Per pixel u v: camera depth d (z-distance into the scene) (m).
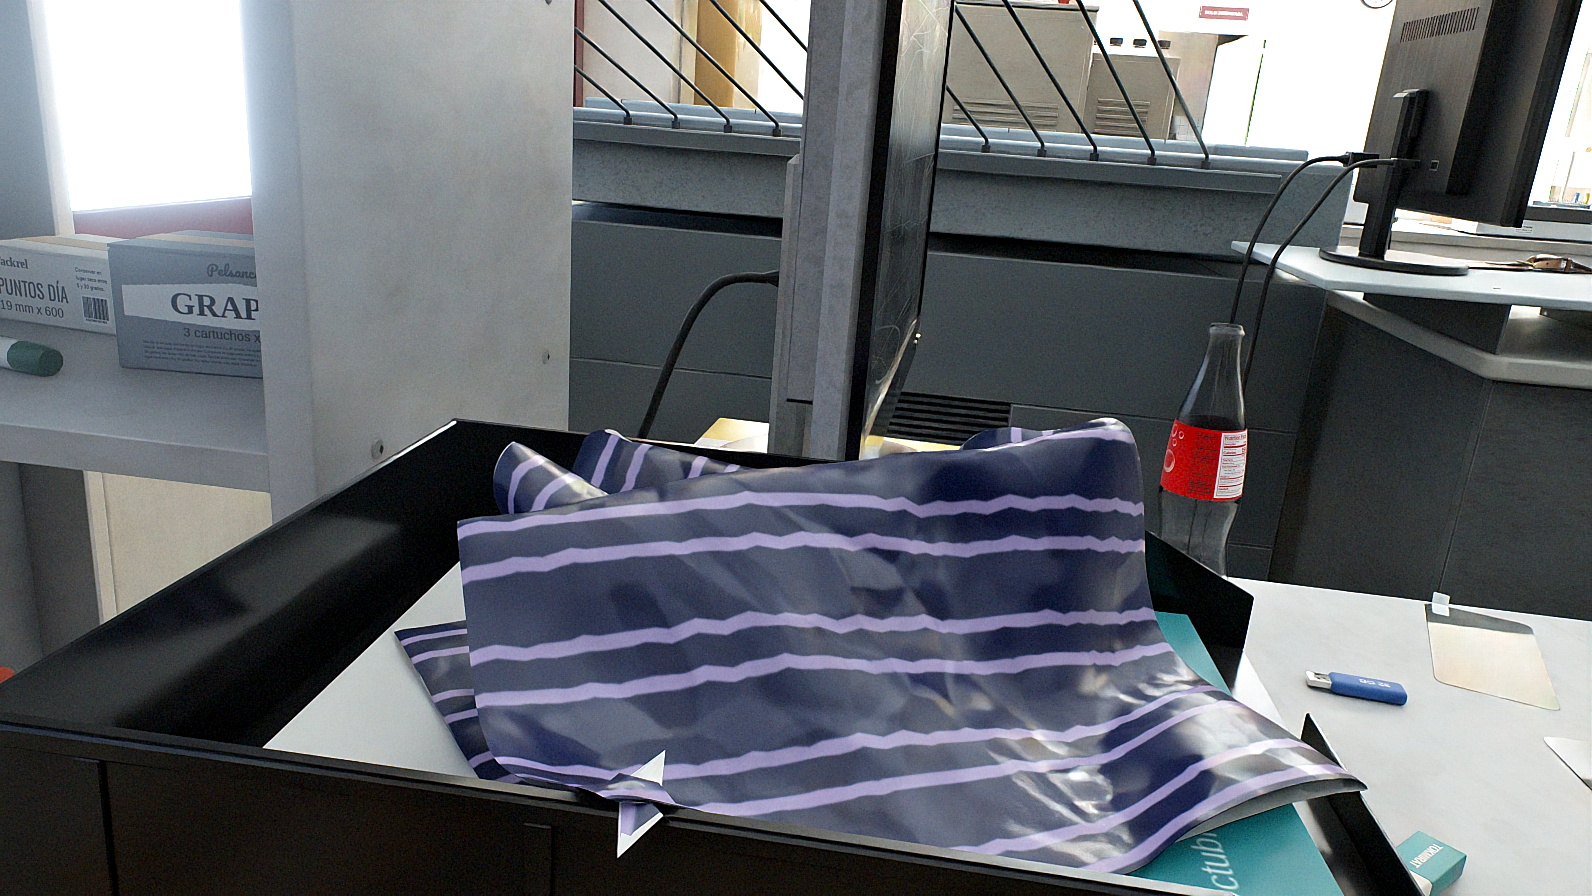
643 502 0.332
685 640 0.310
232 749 0.236
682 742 0.294
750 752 0.298
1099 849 0.295
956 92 3.050
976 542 0.370
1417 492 1.441
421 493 0.454
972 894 0.219
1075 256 1.892
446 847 0.234
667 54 2.951
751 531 0.335
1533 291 1.277
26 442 0.485
